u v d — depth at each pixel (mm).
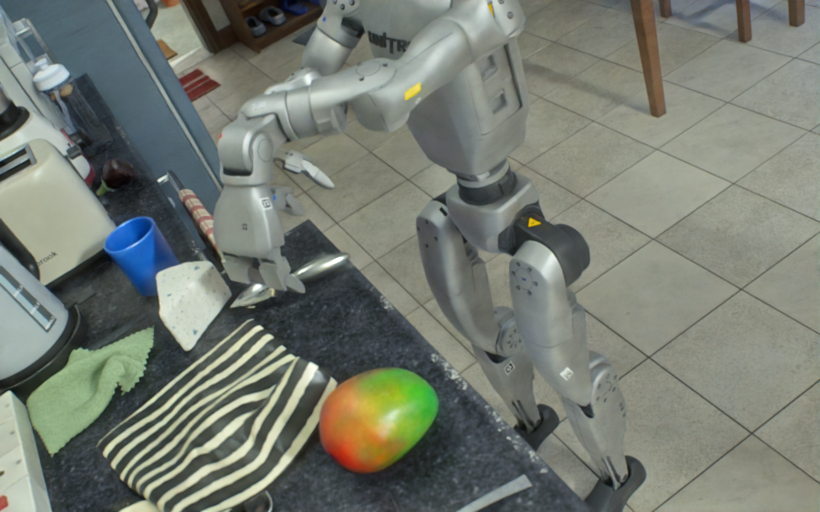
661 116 2581
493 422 793
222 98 3916
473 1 921
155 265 1140
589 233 2266
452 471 765
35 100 1608
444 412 823
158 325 1112
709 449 1639
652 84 2502
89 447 965
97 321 1171
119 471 906
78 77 2090
